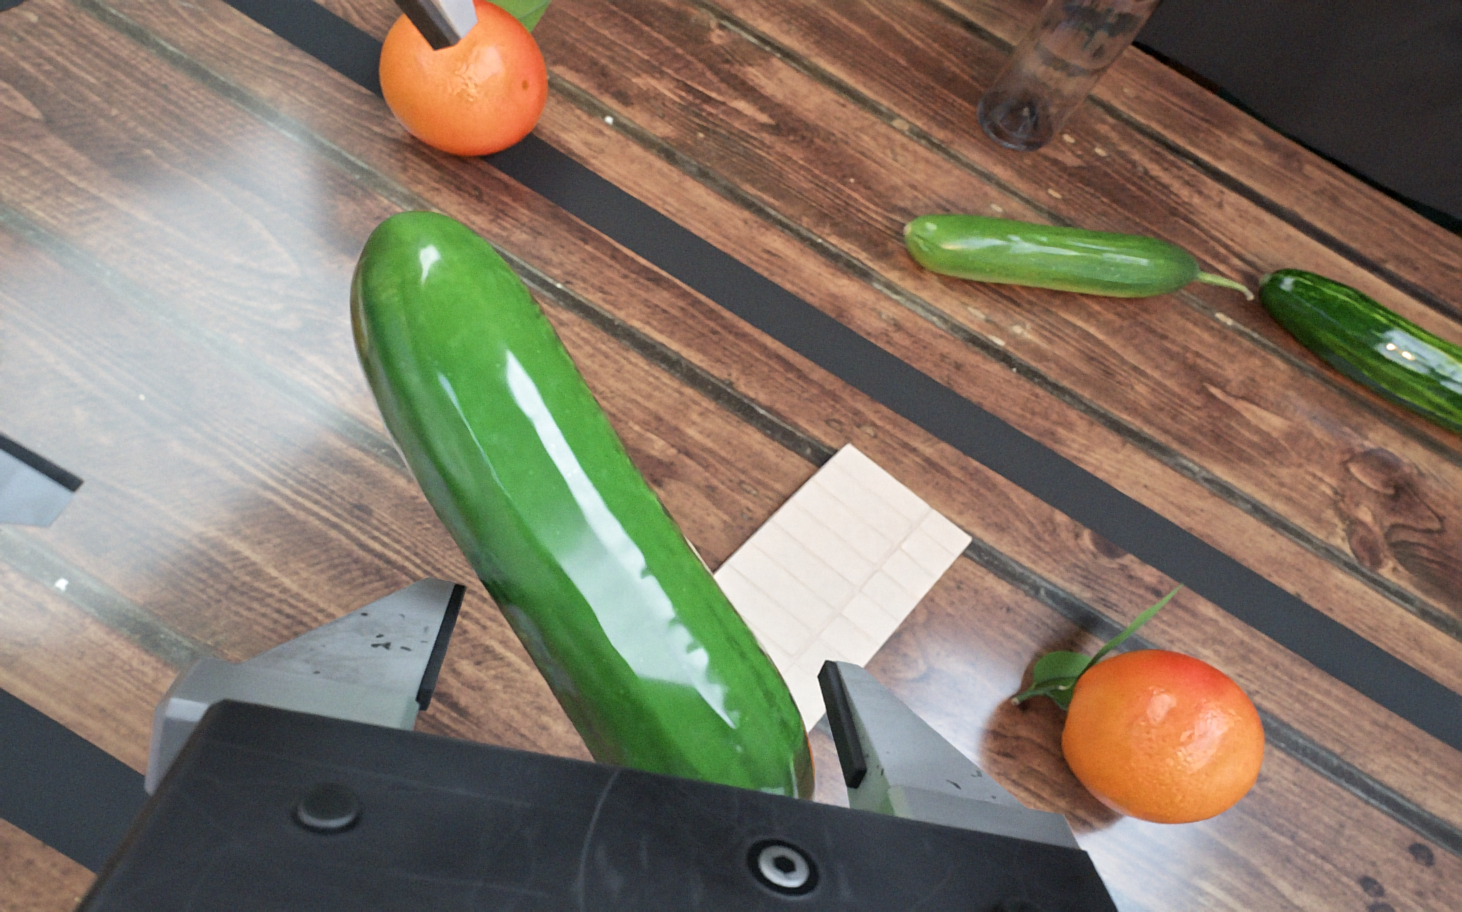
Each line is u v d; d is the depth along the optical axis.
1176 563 0.506
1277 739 0.476
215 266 0.449
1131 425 0.539
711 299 0.507
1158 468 0.530
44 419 0.401
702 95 0.568
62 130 0.460
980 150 0.604
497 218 0.497
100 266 0.435
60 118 0.462
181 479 0.404
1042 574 0.484
